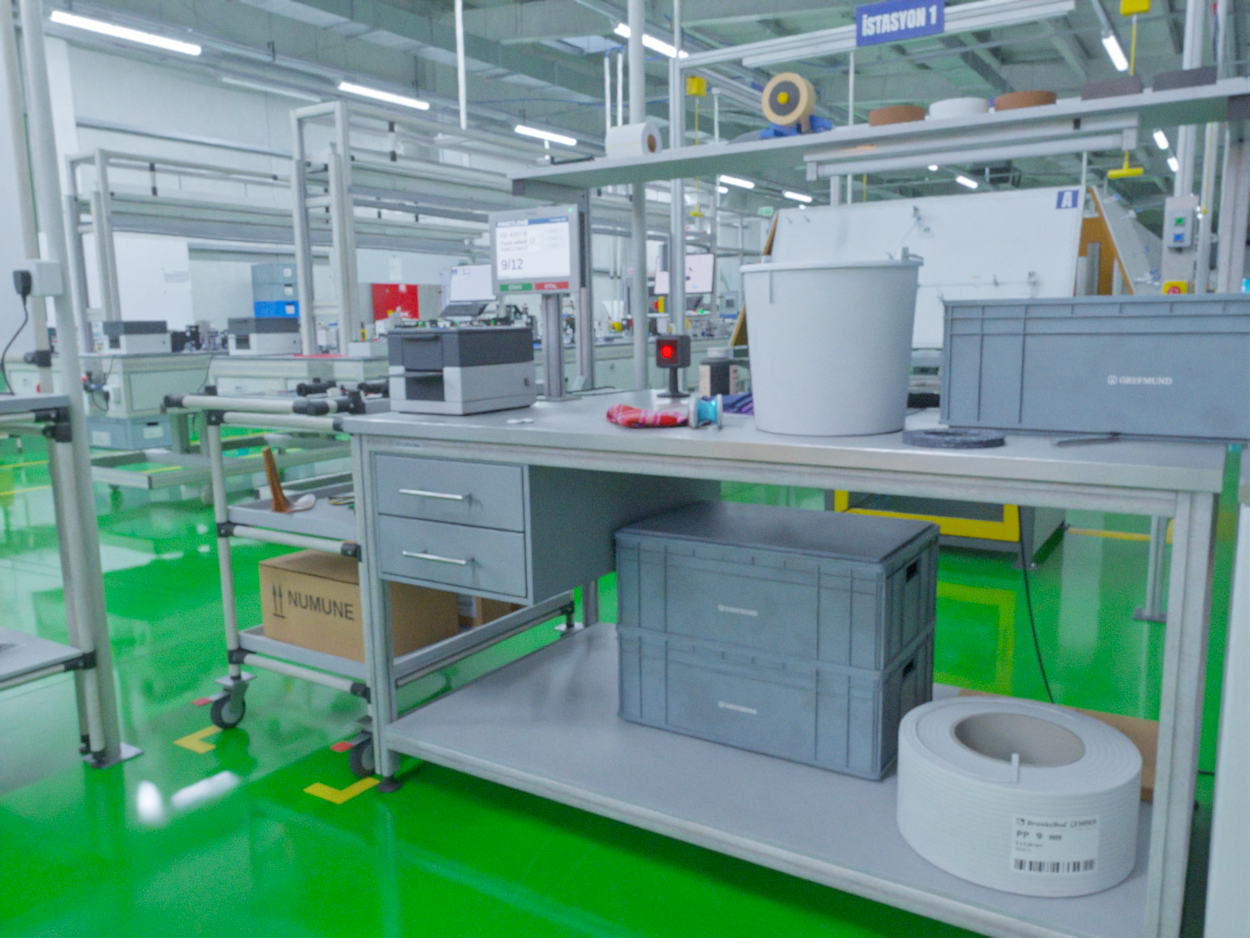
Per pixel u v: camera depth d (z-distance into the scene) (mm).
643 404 2244
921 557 1987
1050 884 1471
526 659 2555
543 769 1929
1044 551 4246
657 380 6208
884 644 1827
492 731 2112
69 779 2269
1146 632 3161
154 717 2620
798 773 1893
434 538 1985
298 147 4443
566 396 2415
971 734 1728
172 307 10485
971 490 1389
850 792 1814
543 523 1883
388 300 14558
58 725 2578
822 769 1908
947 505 4769
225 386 4671
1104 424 1498
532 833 1994
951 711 1751
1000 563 4058
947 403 1616
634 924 1689
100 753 2322
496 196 5583
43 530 5068
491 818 2057
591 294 2722
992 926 1471
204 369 5505
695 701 2039
